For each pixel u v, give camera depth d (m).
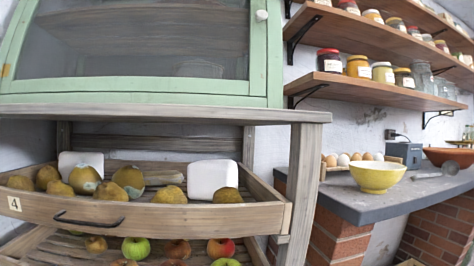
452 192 0.362
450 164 0.487
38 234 0.365
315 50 0.783
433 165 0.684
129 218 0.256
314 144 0.302
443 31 0.703
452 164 0.480
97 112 0.240
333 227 0.375
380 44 0.659
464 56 0.730
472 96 1.068
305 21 0.577
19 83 0.279
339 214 0.355
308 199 0.302
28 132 0.465
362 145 0.828
